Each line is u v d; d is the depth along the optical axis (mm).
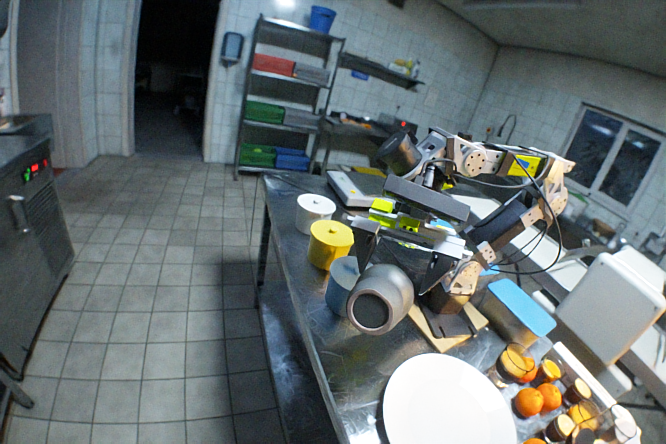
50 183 866
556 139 2911
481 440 336
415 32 3052
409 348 496
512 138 3518
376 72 3196
